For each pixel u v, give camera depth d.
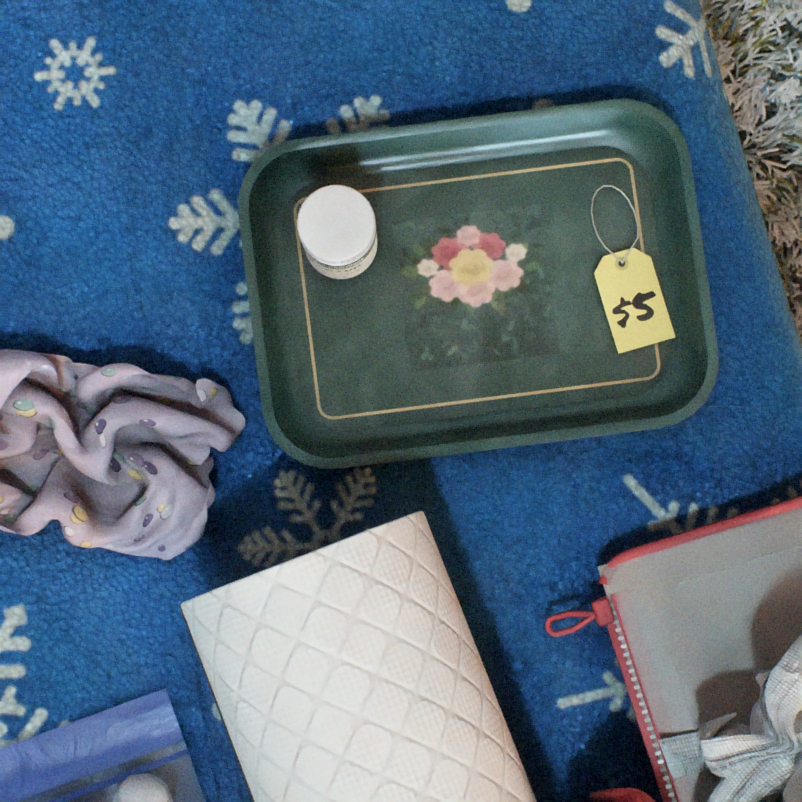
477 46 0.904
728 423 0.887
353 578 0.765
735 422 0.888
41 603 0.882
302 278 0.891
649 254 0.890
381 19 0.905
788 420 0.896
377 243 0.892
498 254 0.891
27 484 0.883
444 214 0.893
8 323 0.894
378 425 0.885
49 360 0.866
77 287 0.895
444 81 0.903
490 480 0.885
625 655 0.857
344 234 0.823
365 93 0.902
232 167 0.899
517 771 0.794
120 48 0.905
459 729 0.770
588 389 0.885
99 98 0.903
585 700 0.874
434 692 0.768
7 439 0.874
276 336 0.884
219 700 0.798
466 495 0.884
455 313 0.889
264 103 0.902
